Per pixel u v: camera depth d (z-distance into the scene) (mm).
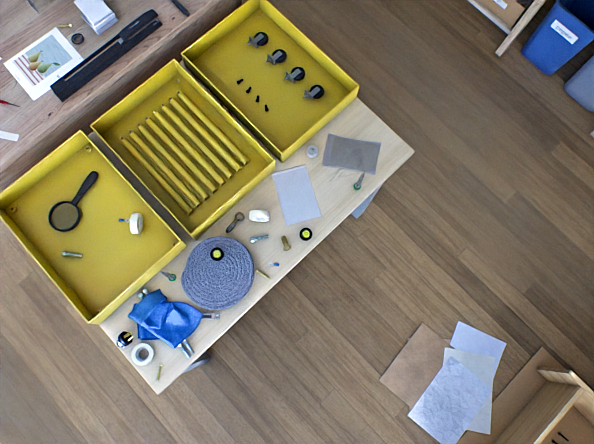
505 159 2122
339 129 1366
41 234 1265
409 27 2277
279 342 1918
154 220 1278
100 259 1251
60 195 1291
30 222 1272
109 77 1306
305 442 1830
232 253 1236
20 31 1337
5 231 2010
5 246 1995
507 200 2076
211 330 1226
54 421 1834
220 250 1224
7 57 1317
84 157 1318
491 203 2072
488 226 2047
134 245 1261
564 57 2070
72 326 1921
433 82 2208
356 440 1835
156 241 1265
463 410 1862
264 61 1411
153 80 1335
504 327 1946
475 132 2151
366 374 1894
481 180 2097
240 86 1391
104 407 1849
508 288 1984
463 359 1905
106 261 1250
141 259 1253
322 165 1339
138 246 1261
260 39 1398
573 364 1915
